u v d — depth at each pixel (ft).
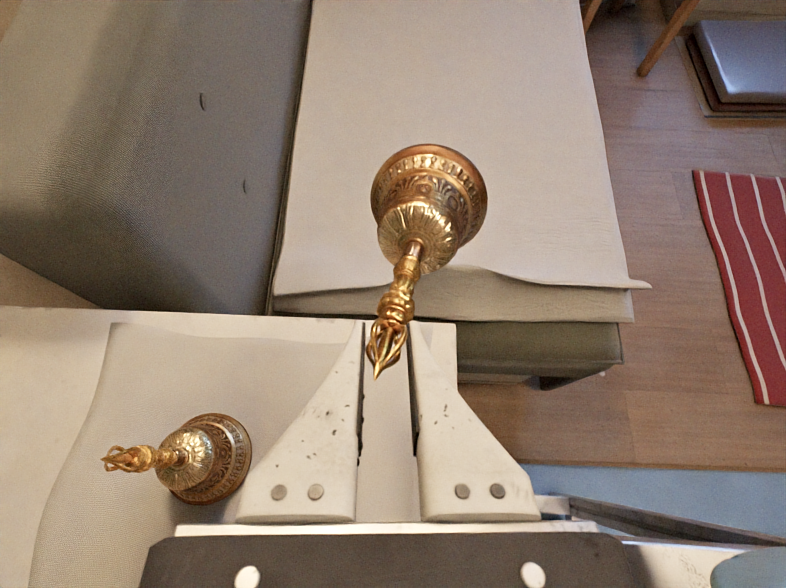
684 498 3.557
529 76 3.310
